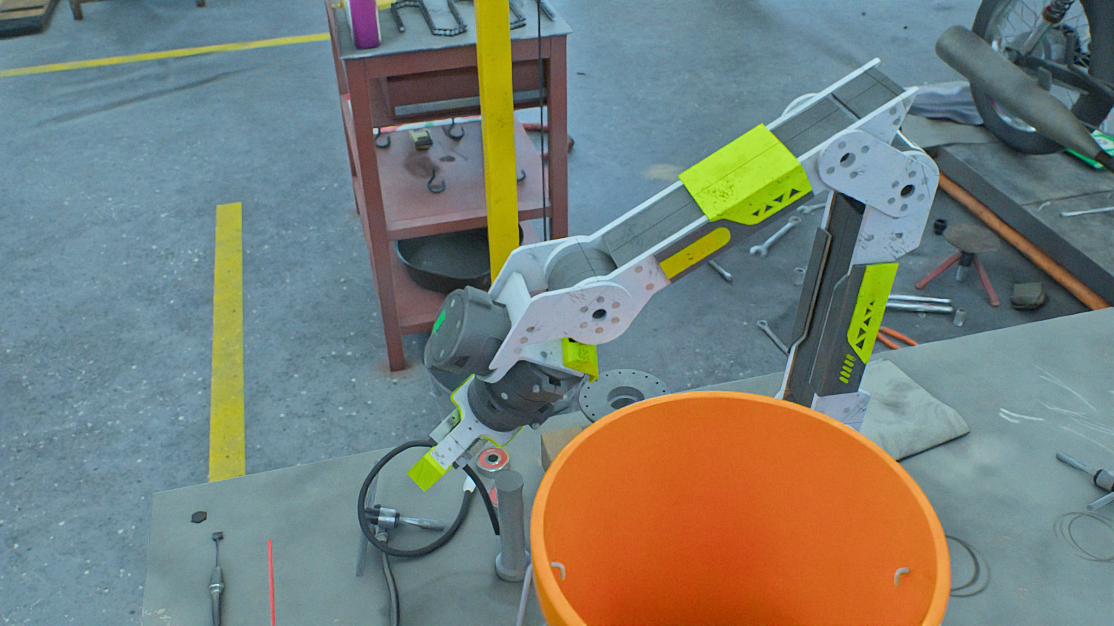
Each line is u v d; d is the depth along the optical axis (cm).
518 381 75.4
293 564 93.7
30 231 309.2
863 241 73.4
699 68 408.5
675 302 270.5
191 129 369.2
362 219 283.4
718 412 71.6
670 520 76.6
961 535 95.0
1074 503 98.0
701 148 347.6
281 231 306.0
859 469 67.6
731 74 402.6
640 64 413.2
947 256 287.1
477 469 103.4
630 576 77.8
